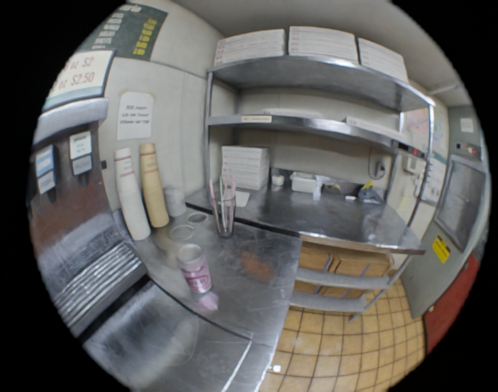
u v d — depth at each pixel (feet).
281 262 1.311
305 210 2.372
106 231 0.795
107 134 0.922
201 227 1.743
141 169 1.321
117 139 1.081
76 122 0.226
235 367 0.385
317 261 2.334
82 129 0.358
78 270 0.370
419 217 2.591
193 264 0.778
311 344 2.010
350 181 3.261
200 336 0.553
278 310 0.834
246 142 3.917
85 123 0.308
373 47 0.983
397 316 1.793
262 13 1.184
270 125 2.390
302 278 2.261
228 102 3.191
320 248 2.469
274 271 1.203
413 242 1.342
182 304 0.750
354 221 2.059
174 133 1.997
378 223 1.978
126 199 1.103
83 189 0.538
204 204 2.339
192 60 1.676
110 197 1.140
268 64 1.842
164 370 0.214
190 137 2.377
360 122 1.697
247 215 2.121
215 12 1.038
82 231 0.518
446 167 1.594
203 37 1.542
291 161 3.684
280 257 1.375
